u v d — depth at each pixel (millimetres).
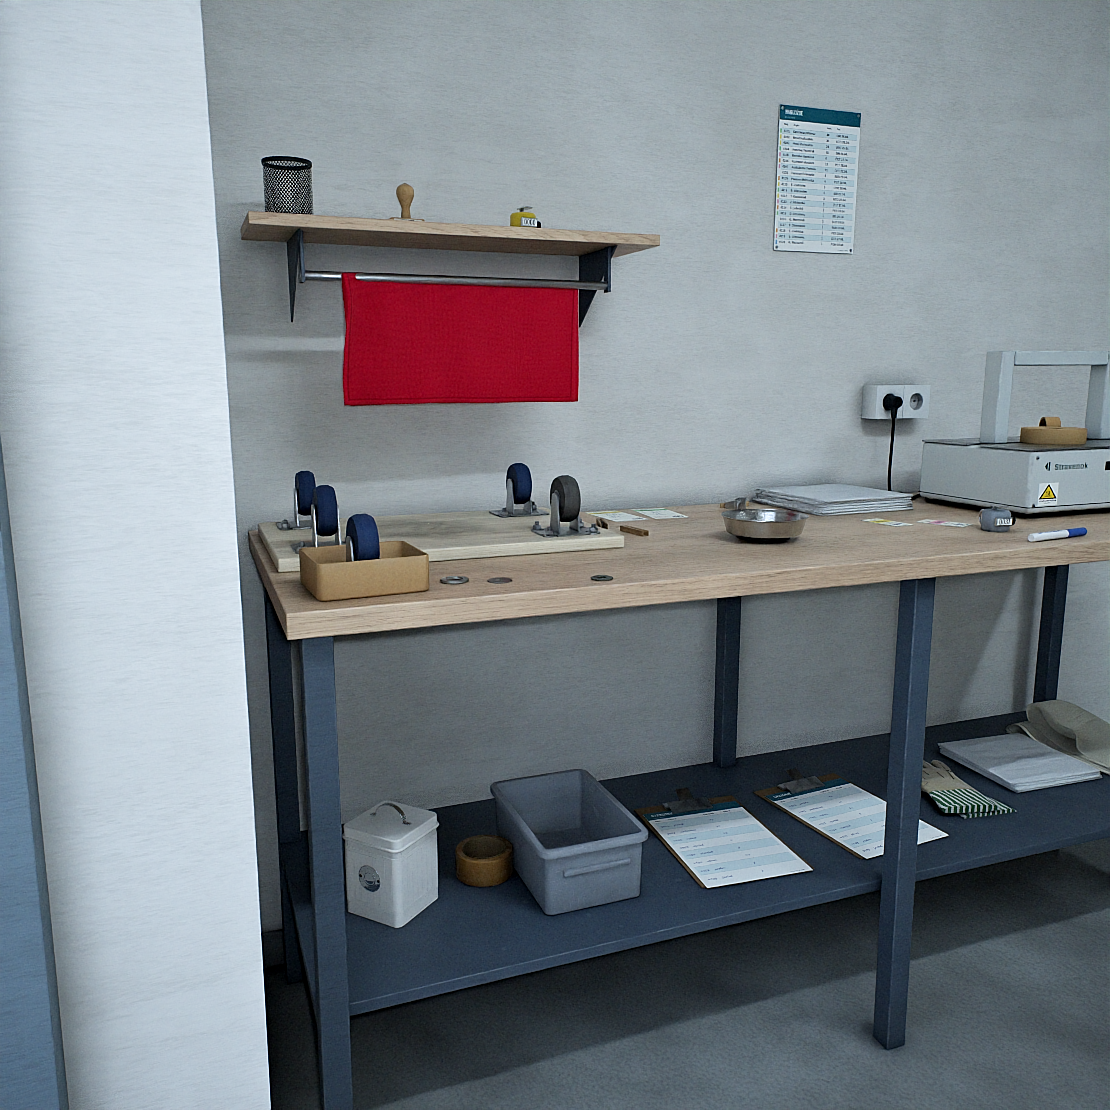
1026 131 2302
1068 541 1661
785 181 2089
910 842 1656
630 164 1959
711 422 2128
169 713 942
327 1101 1338
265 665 1862
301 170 1736
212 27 1648
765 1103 1596
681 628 2190
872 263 2209
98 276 857
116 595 906
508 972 1467
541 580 1356
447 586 1319
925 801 2026
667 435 2094
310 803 1257
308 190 1617
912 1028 1778
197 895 983
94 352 866
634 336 2026
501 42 1825
